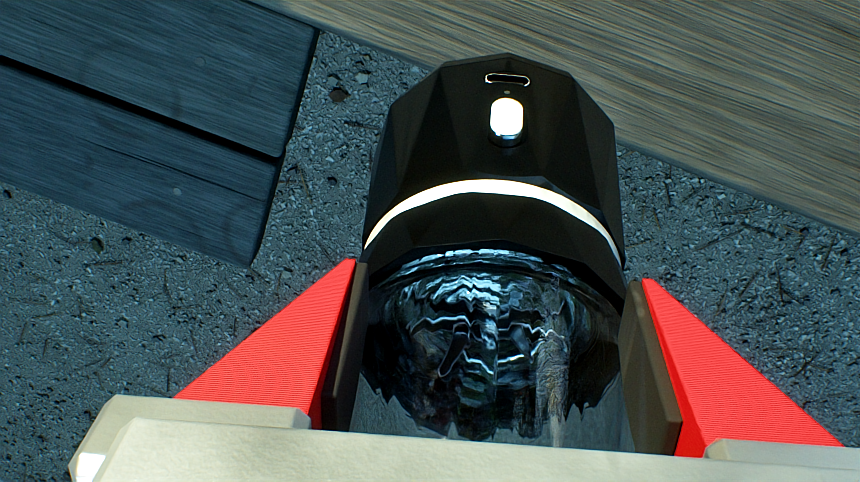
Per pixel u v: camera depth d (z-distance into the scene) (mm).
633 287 122
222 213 706
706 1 244
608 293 136
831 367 1266
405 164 155
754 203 1120
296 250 1282
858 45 245
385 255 139
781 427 92
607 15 250
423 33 262
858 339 1230
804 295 1197
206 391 93
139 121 663
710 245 1170
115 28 617
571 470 62
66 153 692
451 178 146
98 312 1426
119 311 1417
